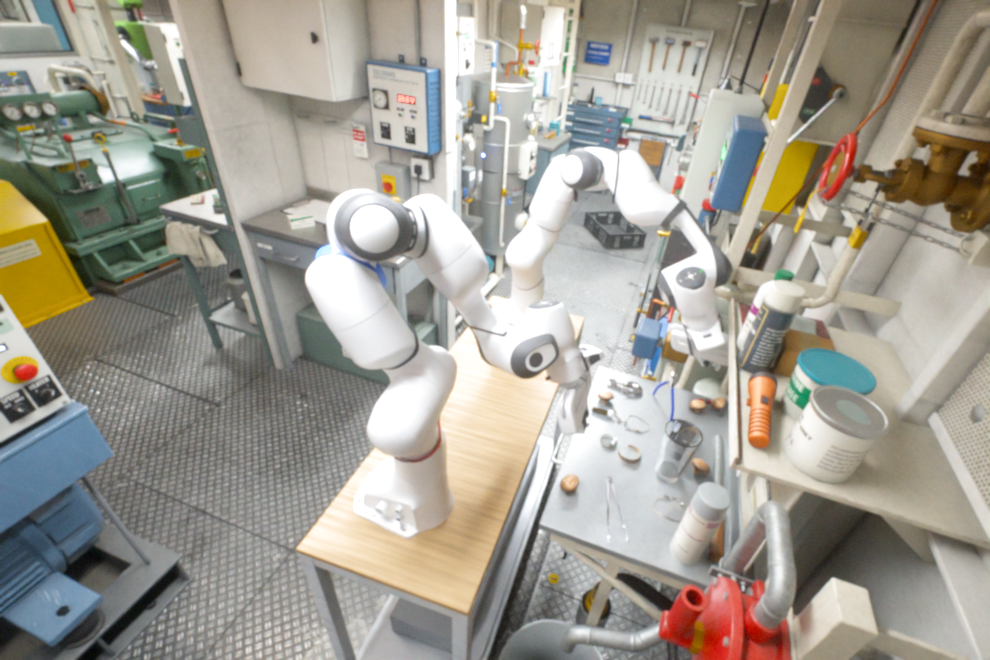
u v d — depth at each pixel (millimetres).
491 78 2886
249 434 2255
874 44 1500
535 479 2017
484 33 3252
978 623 638
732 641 662
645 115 5508
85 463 1235
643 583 1113
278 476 2080
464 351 1567
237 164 2044
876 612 929
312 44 1746
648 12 5050
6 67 4120
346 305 734
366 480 1108
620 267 4164
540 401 1402
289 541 1844
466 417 1319
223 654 1518
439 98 1950
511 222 3530
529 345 917
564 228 4787
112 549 1627
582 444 1227
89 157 2845
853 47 1520
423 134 1960
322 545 979
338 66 1817
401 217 693
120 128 3405
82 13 4419
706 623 742
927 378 862
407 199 2241
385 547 989
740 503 1048
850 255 1132
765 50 4893
